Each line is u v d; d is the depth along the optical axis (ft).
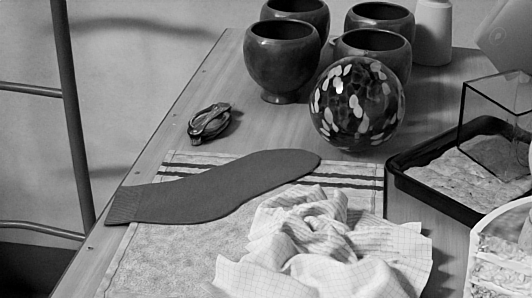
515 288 1.832
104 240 2.105
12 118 4.726
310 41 2.723
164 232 2.130
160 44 4.343
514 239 1.775
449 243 2.187
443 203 2.292
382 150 2.619
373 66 2.425
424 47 3.240
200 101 2.869
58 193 5.044
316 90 2.450
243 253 2.071
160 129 2.668
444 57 3.274
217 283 1.931
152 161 2.480
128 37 4.332
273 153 2.521
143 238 2.099
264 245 1.987
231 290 1.917
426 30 3.201
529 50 3.044
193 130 2.569
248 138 2.640
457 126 2.631
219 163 2.462
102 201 5.047
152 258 2.028
